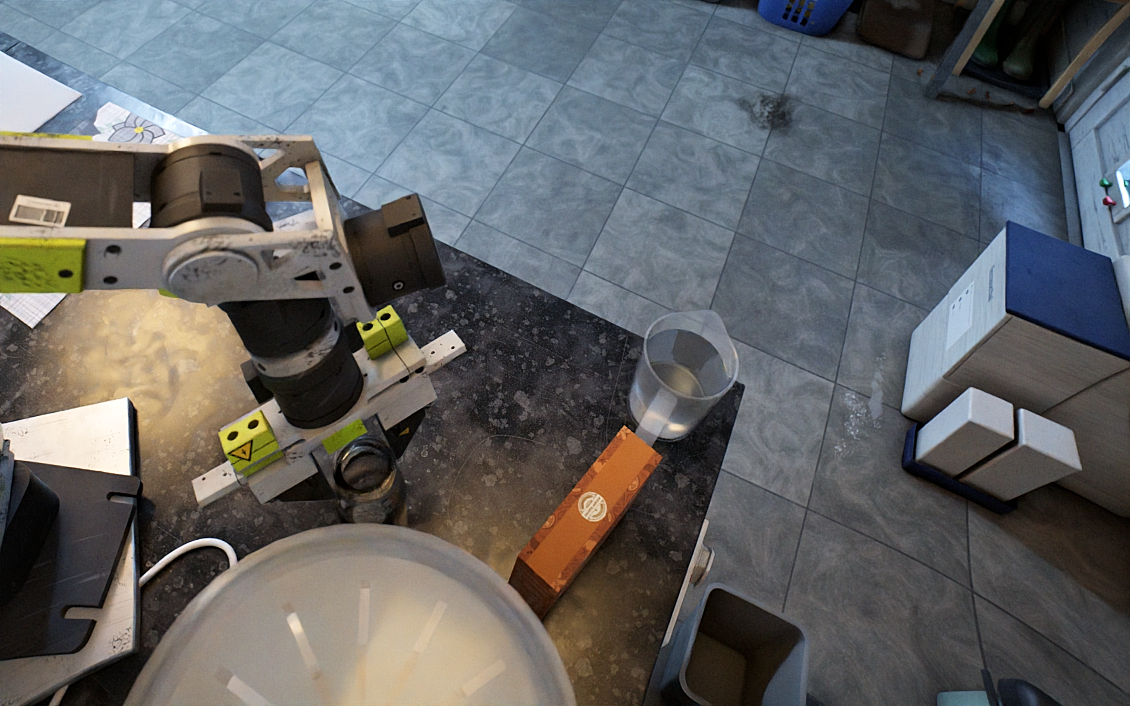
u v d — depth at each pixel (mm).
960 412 1415
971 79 2559
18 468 546
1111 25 2213
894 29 2630
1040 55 2677
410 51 2492
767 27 2705
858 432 1612
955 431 1409
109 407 662
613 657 556
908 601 1367
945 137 2331
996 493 1467
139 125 941
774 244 1985
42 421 646
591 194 2076
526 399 711
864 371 1723
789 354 1749
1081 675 1342
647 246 1956
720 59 2553
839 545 1434
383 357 506
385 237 428
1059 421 1421
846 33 2707
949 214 2094
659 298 1843
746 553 1420
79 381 694
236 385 704
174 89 2291
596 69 2477
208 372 711
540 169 2134
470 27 2608
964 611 1367
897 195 2138
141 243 332
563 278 1869
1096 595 1423
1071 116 2384
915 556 1423
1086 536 1486
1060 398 1382
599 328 770
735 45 2615
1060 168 2258
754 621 1183
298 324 428
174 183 359
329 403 459
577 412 704
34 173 334
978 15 2213
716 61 2543
